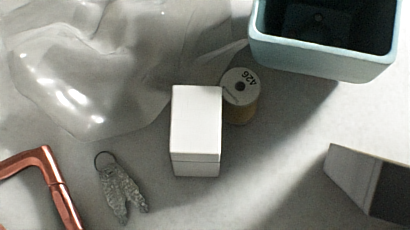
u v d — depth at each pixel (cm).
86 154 50.5
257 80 47.2
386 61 42.7
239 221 49.0
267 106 51.3
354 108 51.2
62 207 48.3
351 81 48.0
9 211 49.4
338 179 37.7
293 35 52.8
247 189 49.6
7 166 49.0
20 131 51.0
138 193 49.3
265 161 50.2
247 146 50.5
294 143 50.5
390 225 48.8
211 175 49.4
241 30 53.0
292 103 51.4
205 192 49.6
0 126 51.1
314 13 52.8
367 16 50.7
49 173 48.9
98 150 50.5
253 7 43.8
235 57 52.4
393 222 25.0
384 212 25.0
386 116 51.0
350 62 43.8
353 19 52.5
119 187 49.3
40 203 49.5
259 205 49.3
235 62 52.3
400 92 51.5
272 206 49.3
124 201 49.1
